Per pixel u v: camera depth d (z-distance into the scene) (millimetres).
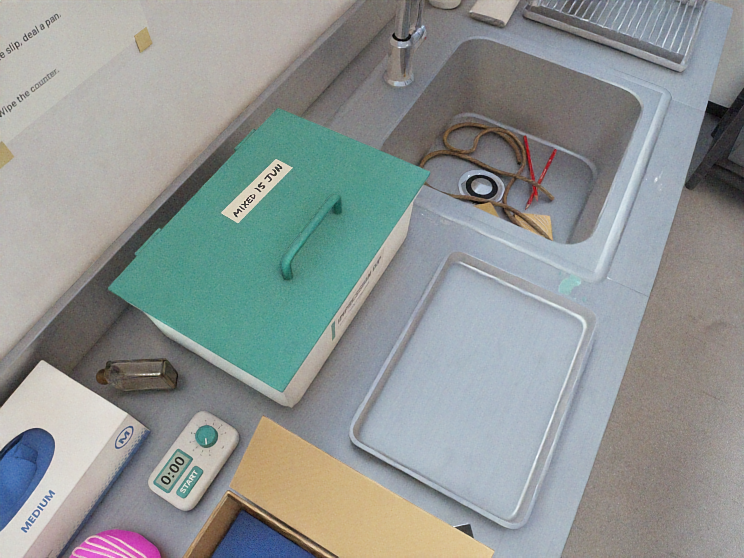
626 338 660
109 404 537
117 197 603
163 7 538
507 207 959
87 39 475
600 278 700
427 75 906
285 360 509
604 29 959
